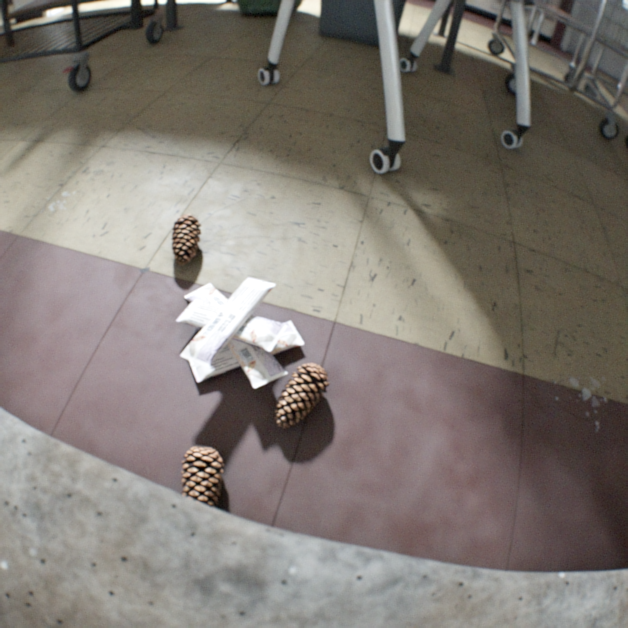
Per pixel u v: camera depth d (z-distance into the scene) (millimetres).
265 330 513
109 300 601
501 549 424
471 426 525
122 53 1249
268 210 737
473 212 791
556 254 749
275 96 1018
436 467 491
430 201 795
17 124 937
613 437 515
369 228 730
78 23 867
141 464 467
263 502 455
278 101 1000
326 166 832
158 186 763
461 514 454
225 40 1318
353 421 523
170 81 1066
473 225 766
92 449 469
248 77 1092
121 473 240
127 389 522
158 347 563
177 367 548
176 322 588
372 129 946
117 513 220
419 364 577
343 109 998
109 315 586
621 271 751
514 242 751
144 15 1143
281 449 495
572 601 189
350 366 569
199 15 1582
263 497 458
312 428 514
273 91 1037
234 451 489
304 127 923
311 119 950
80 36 906
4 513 204
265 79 1032
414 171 853
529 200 850
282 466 483
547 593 196
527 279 696
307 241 699
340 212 749
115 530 213
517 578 208
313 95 1037
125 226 695
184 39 1329
